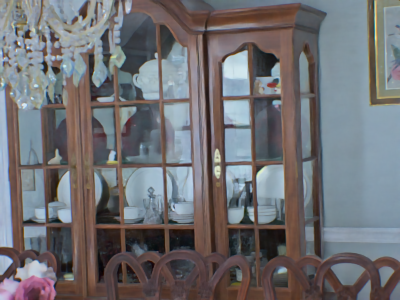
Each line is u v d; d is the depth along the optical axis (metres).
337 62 4.049
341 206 4.080
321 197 4.111
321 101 4.086
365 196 4.037
